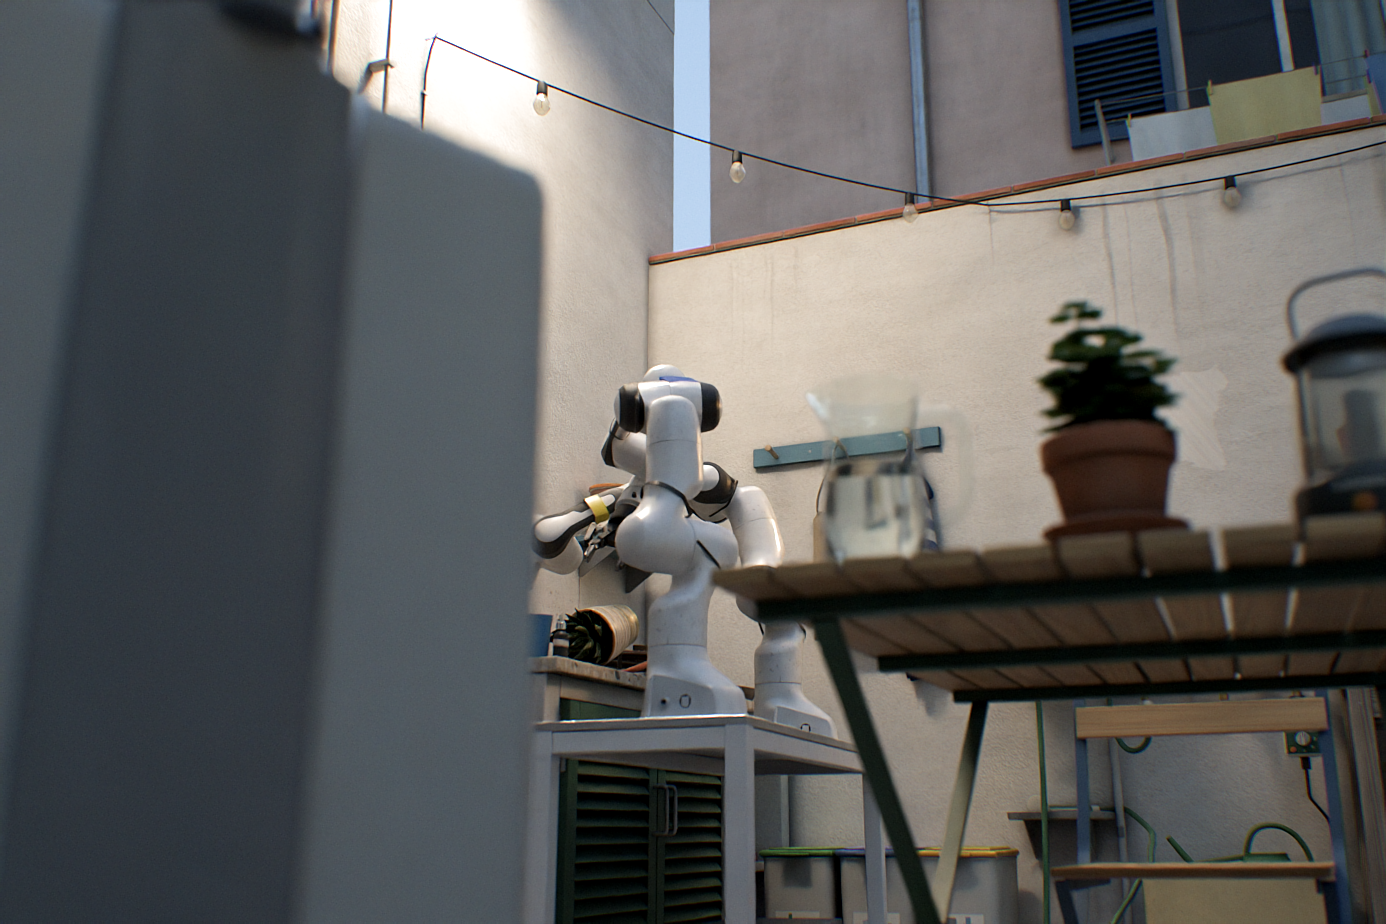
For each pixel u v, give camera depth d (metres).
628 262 4.295
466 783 0.591
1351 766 3.173
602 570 3.876
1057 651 1.505
